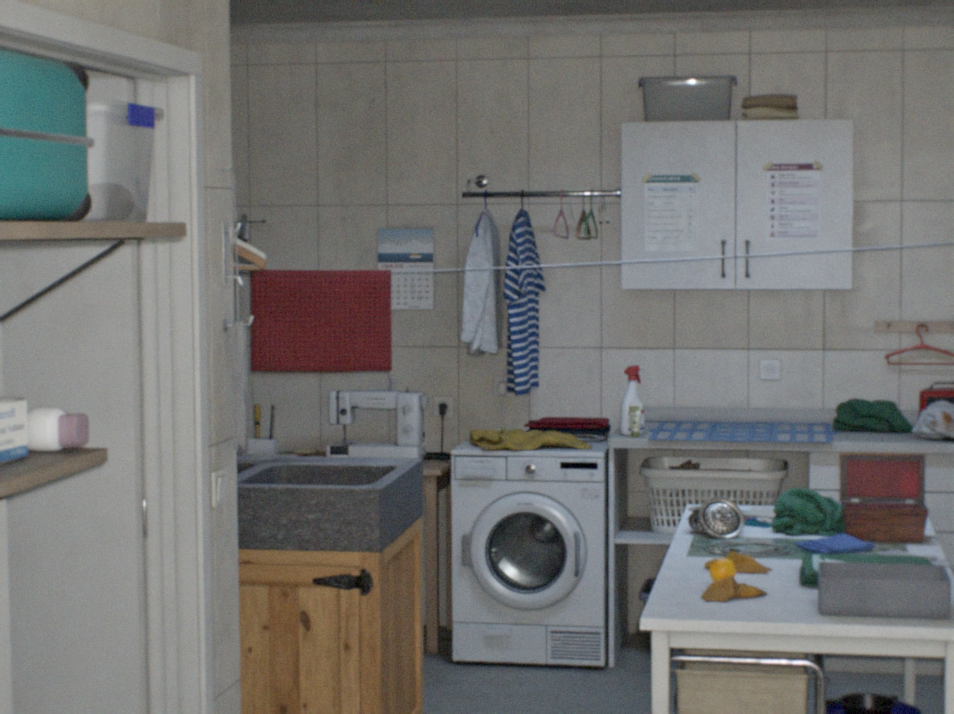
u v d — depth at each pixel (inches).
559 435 273.01
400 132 291.40
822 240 267.08
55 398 157.15
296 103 294.25
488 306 274.96
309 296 221.67
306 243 295.78
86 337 156.05
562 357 289.34
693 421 285.06
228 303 165.72
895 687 255.36
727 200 269.22
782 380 283.11
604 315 287.54
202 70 157.99
